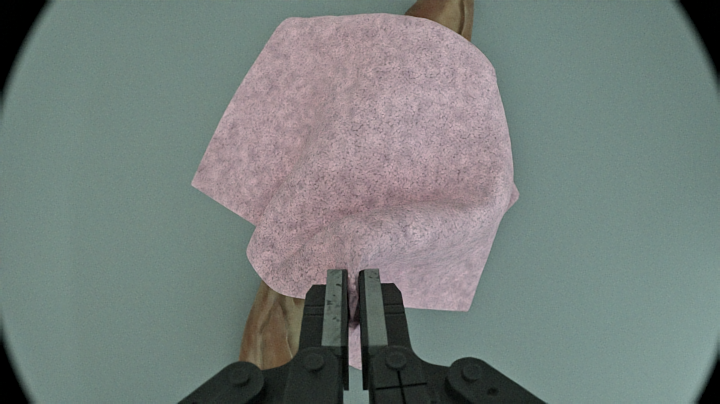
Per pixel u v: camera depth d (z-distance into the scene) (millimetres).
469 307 209
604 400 217
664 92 188
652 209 199
